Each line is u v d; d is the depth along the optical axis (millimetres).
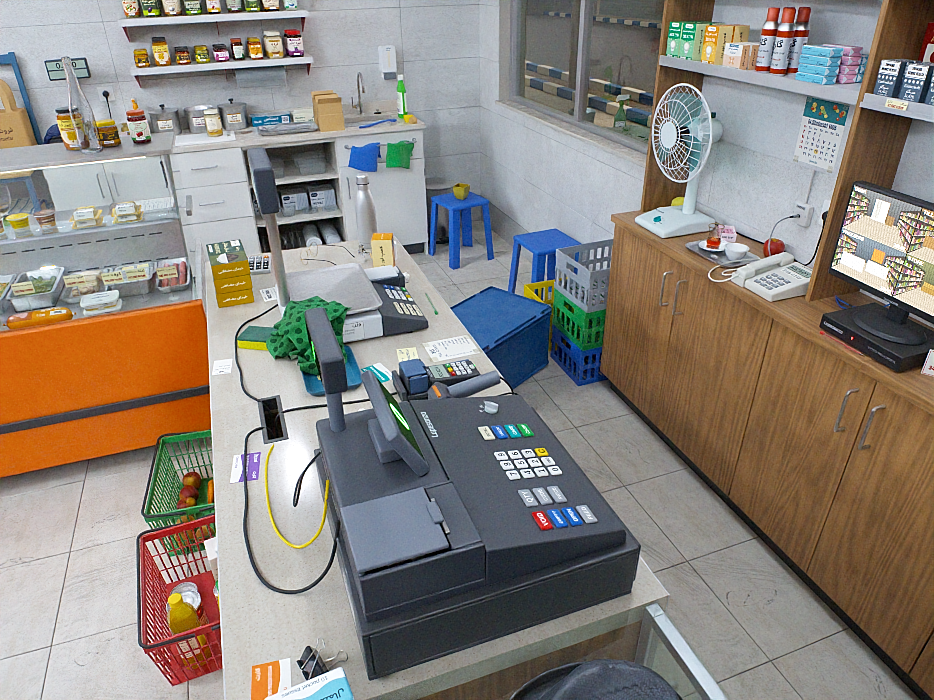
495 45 4303
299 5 4061
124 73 3911
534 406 3003
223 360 1655
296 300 1749
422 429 1100
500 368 2982
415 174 4283
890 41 1613
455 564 861
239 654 939
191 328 2458
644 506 2437
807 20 1896
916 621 1675
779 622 1991
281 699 805
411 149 4162
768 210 2344
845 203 1828
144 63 3734
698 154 2409
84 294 2523
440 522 884
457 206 4204
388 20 4280
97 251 2703
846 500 1826
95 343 2360
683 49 2298
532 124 4014
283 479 1265
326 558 1093
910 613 1688
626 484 2543
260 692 888
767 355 2018
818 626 1975
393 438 940
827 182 2083
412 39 4388
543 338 3206
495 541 888
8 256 2594
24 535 2354
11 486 2584
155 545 2083
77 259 2691
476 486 988
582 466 2638
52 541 2328
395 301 1817
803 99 2092
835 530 1885
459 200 4308
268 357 1666
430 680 908
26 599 2108
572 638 981
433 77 4556
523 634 961
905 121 1759
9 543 2321
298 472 1282
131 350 2418
